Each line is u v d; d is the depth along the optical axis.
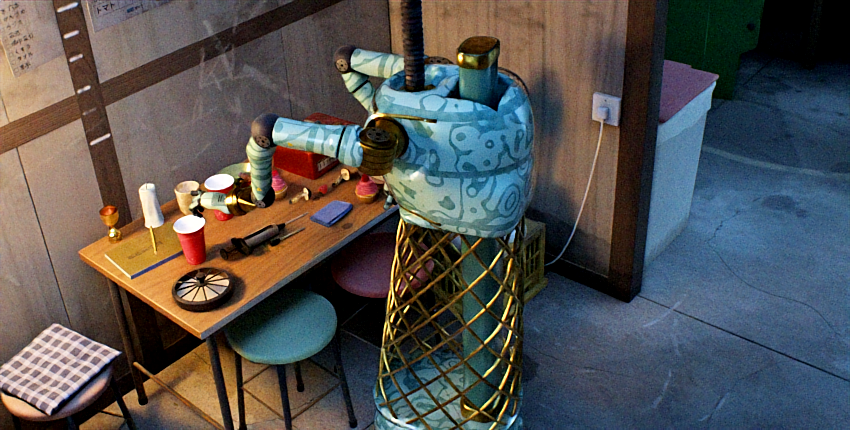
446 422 2.231
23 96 2.175
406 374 2.398
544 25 2.605
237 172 2.634
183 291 2.179
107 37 2.295
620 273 2.786
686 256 2.992
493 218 1.828
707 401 2.418
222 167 2.719
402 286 2.391
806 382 2.427
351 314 2.658
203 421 2.583
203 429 2.555
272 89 2.769
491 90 1.798
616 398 2.474
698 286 2.848
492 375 2.154
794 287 2.783
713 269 2.914
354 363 2.728
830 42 4.350
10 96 2.150
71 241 2.407
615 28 2.436
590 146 2.670
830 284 2.773
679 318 2.728
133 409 2.656
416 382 2.367
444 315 2.876
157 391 2.714
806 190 3.246
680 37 3.870
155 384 2.742
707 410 2.390
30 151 2.235
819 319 2.640
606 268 2.824
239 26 2.597
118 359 2.653
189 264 2.287
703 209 3.219
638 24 2.375
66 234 2.388
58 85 2.235
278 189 2.492
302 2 2.745
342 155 1.782
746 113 3.806
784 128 3.659
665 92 2.767
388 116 1.820
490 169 1.792
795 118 3.722
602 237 2.783
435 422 2.235
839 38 4.328
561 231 2.898
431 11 2.903
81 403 2.135
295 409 2.586
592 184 2.725
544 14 2.589
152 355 2.745
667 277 2.907
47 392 2.122
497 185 1.803
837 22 4.228
